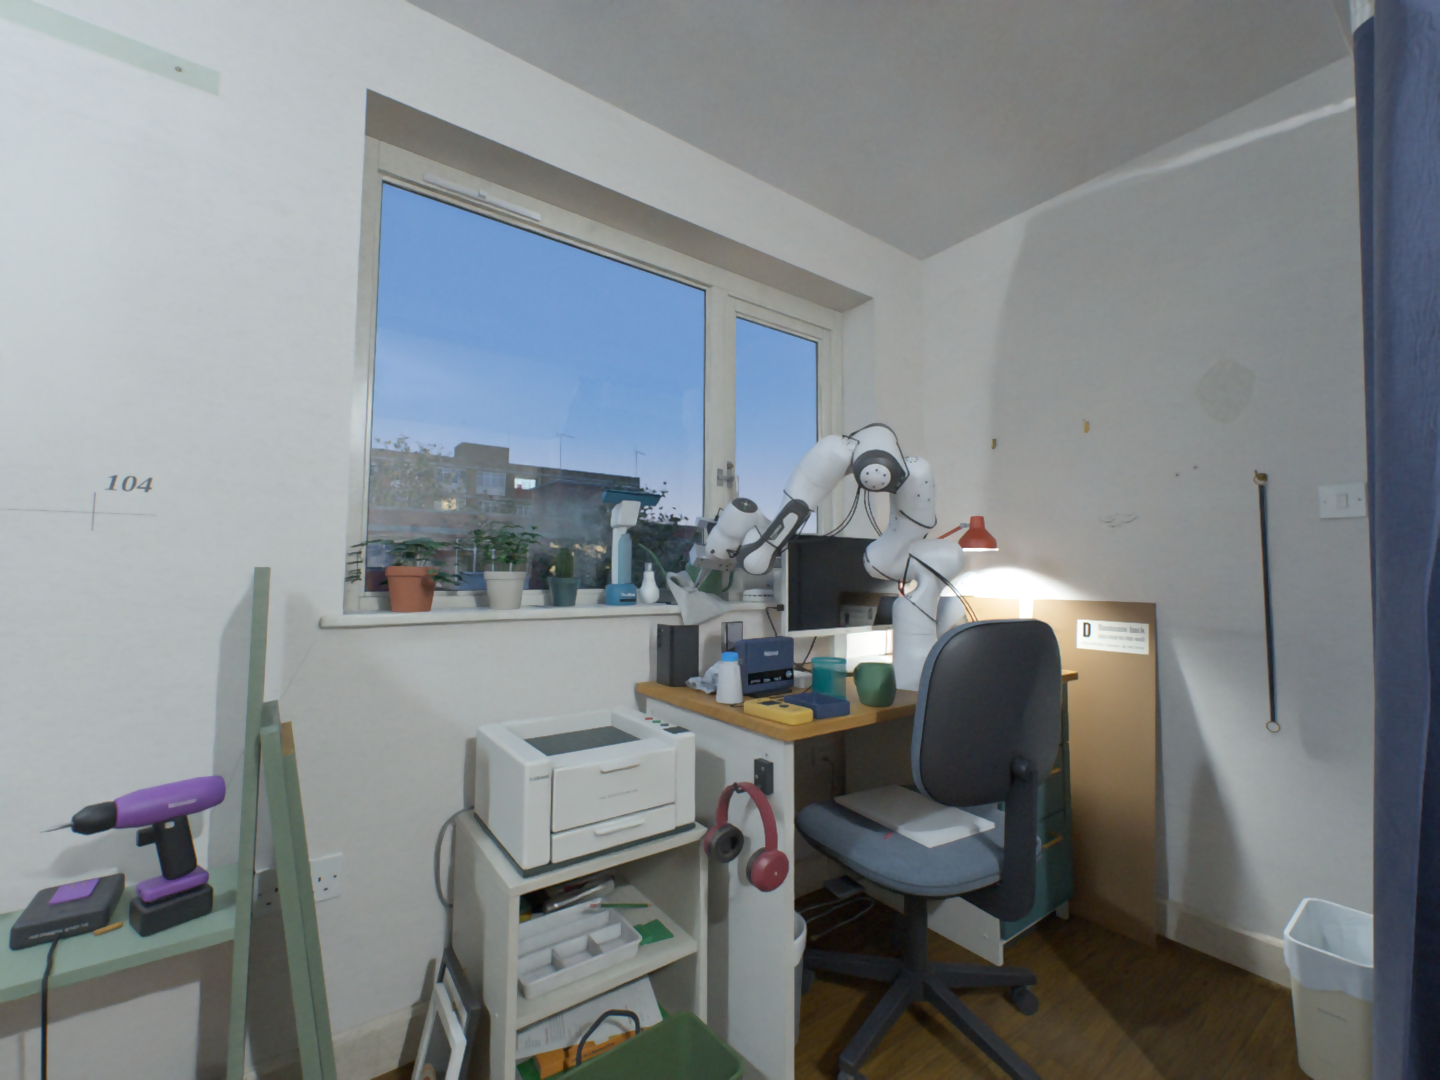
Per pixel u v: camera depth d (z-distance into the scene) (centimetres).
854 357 240.9
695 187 185.8
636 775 118.8
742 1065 106.9
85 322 105.9
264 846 117.0
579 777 112.0
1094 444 196.5
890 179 201.3
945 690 114.1
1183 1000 148.2
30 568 100.7
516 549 156.6
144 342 110.3
